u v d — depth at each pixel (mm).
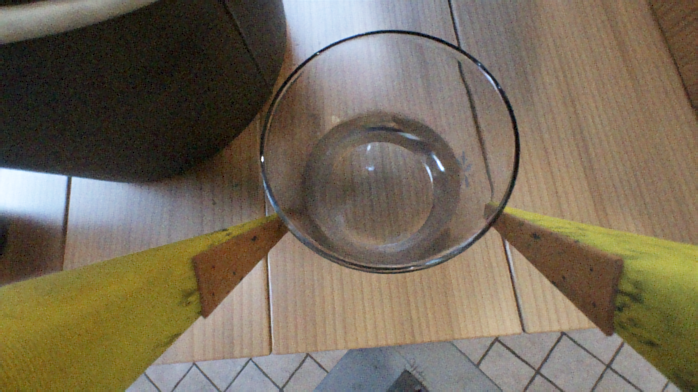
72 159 126
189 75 121
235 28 128
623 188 159
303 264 170
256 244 78
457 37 192
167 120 131
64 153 119
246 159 188
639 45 175
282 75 198
